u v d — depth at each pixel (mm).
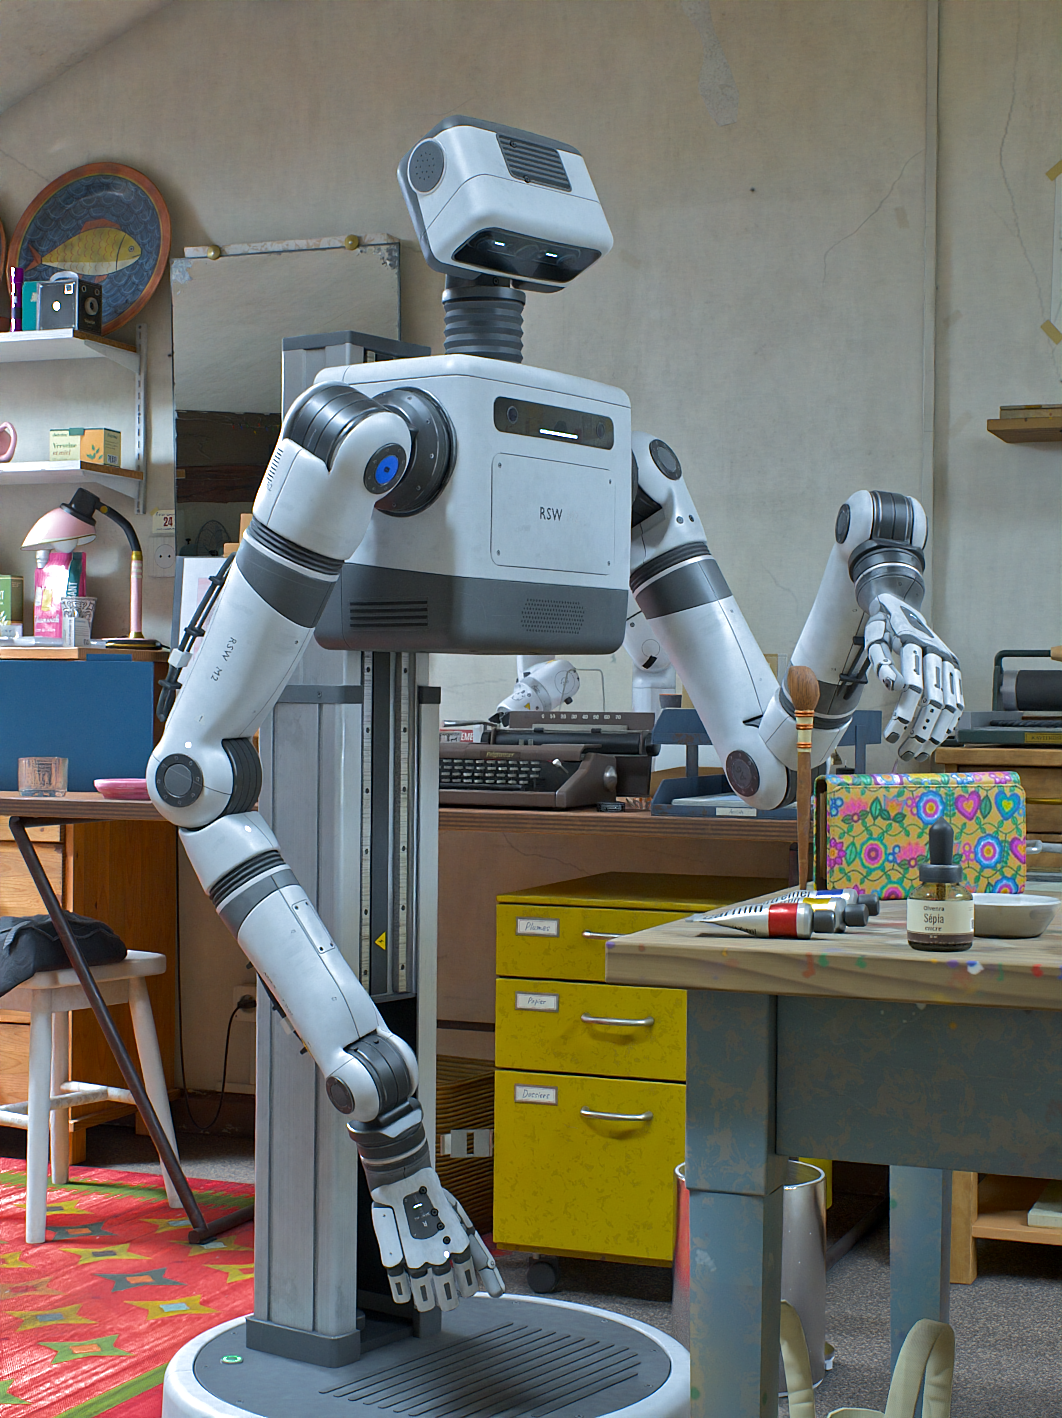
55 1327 3209
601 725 3636
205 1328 3209
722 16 4248
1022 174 4041
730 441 4243
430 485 2005
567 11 4364
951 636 4089
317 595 1978
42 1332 3182
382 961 2249
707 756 3680
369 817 2221
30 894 4337
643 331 4307
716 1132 1503
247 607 1968
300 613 1975
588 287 4348
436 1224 1992
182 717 1997
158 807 2012
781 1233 1531
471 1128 3720
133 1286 3433
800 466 4193
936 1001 1413
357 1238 2351
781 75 4205
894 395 4127
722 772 3640
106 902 4422
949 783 1843
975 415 4072
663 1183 3307
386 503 2024
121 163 4735
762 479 4220
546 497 2100
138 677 3903
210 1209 3953
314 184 4567
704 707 2262
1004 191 4053
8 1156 4404
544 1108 3376
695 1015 1508
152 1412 2831
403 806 2264
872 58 4142
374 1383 2121
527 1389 2105
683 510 2293
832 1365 3071
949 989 1410
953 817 1838
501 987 3402
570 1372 2162
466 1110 3702
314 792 2191
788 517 4202
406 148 4491
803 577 4191
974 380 4073
